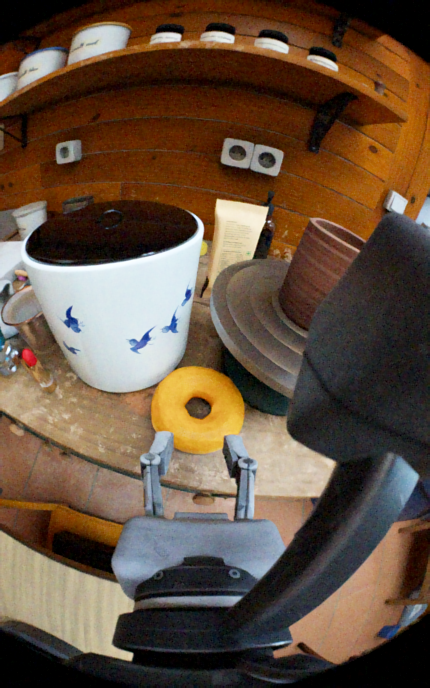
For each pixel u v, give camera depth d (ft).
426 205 9.443
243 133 1.115
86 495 2.283
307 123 0.928
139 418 0.755
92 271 0.390
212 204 1.608
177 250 0.474
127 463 0.637
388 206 1.337
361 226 1.410
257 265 0.882
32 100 0.565
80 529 1.625
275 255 1.846
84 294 0.427
